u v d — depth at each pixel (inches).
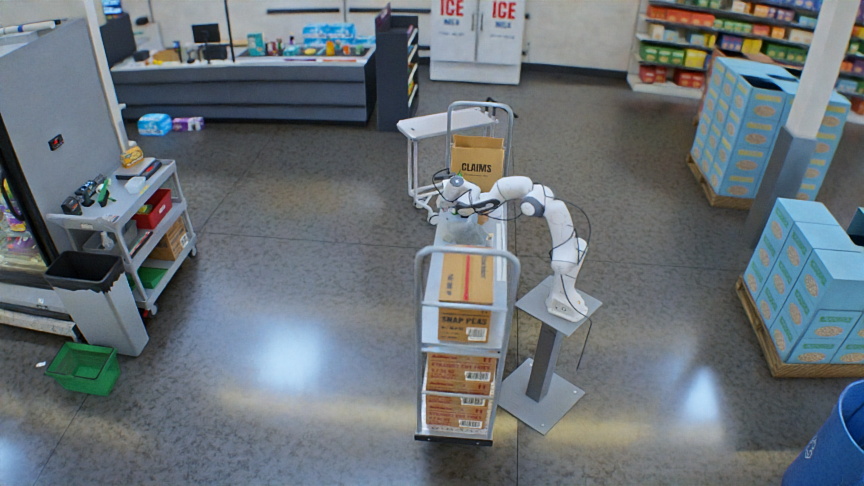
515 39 287.68
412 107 265.45
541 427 123.23
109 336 133.21
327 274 168.70
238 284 163.92
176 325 148.50
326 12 318.33
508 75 303.66
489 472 114.01
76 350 138.08
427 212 197.58
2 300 137.77
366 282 165.95
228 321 150.73
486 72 304.10
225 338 145.29
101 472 107.95
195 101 254.52
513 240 184.39
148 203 161.56
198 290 161.11
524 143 245.00
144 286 150.28
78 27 126.39
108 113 148.30
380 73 234.94
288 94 248.37
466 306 87.41
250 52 249.19
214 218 193.26
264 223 190.89
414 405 129.10
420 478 112.71
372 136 248.64
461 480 112.38
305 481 111.08
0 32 116.78
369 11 315.45
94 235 141.29
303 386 132.91
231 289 161.95
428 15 314.82
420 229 188.92
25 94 111.45
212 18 325.86
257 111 255.35
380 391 132.41
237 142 244.52
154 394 127.94
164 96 253.98
